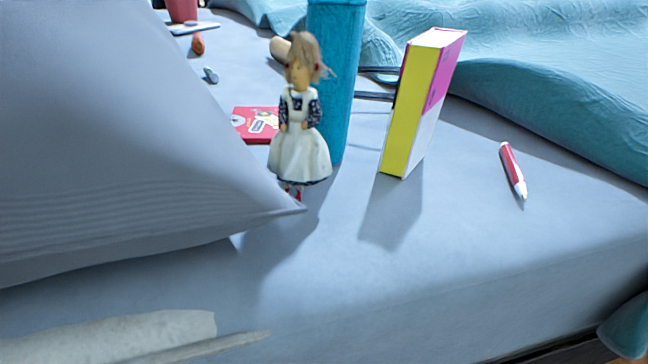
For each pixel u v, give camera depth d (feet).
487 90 1.317
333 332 0.751
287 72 0.722
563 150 1.190
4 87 0.492
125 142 0.530
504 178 1.066
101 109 0.522
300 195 0.938
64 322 0.686
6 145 0.496
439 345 1.046
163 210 0.579
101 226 0.568
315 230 0.860
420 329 0.883
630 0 2.287
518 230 0.890
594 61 1.882
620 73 1.721
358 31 0.817
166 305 0.715
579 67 1.792
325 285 0.745
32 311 0.692
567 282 0.940
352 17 0.780
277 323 0.720
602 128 1.046
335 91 0.886
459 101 1.515
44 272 0.621
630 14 2.287
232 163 0.600
